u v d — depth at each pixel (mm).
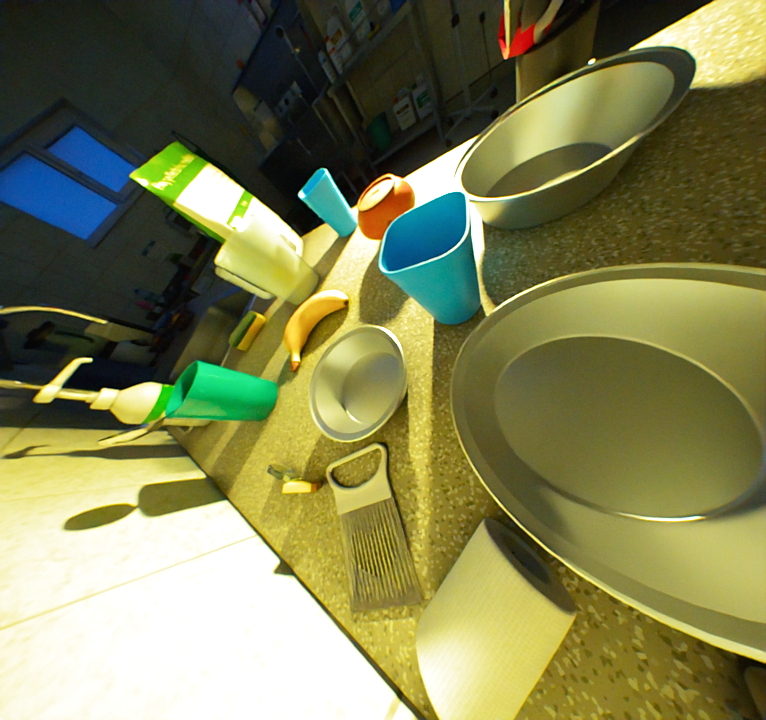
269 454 282
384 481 177
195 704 109
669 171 155
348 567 168
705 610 64
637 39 1281
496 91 1849
